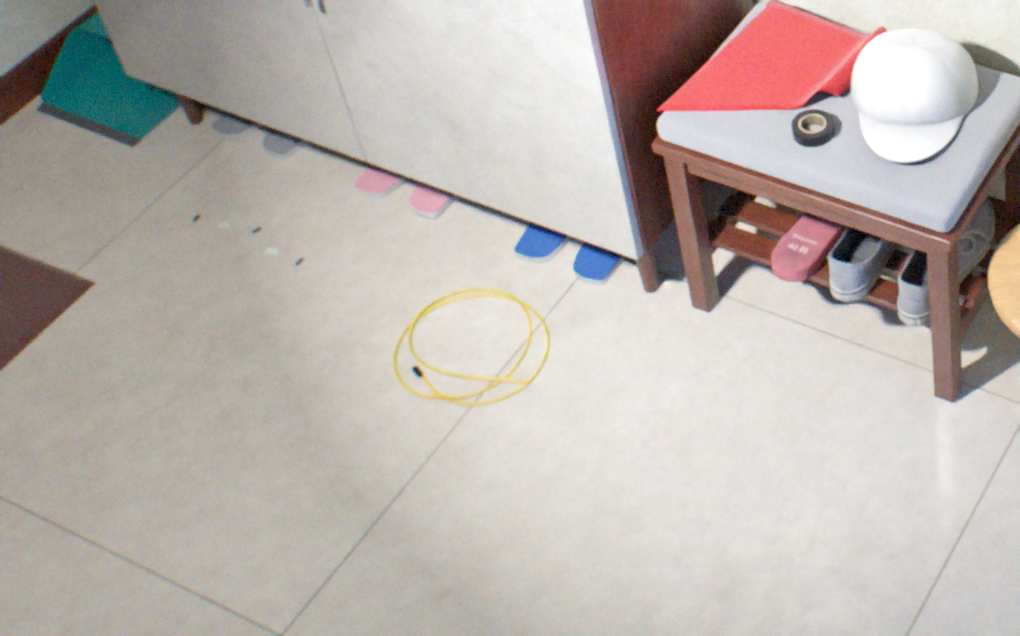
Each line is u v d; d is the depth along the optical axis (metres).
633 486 2.615
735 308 2.872
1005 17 2.659
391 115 2.814
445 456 2.667
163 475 2.657
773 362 2.784
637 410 2.721
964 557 2.505
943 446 2.652
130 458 2.683
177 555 2.549
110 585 2.515
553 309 2.883
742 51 2.700
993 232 2.767
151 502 2.621
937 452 2.644
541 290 2.916
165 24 2.958
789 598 2.464
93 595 2.503
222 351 2.838
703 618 2.445
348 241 3.015
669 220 2.809
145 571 2.531
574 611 2.459
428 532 2.565
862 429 2.680
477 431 2.701
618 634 2.430
